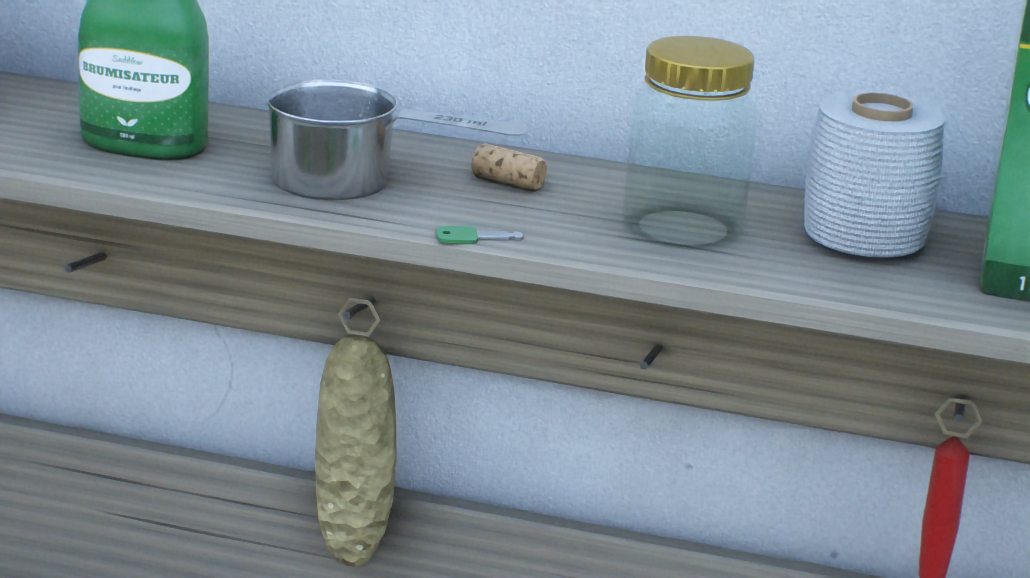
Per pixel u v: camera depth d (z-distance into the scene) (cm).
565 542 146.5
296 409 151.6
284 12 140.0
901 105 123.6
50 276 149.1
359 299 140.2
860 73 131.6
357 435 142.3
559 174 133.7
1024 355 115.7
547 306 140.0
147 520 155.0
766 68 133.0
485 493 150.2
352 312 138.2
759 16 131.9
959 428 135.7
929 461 140.4
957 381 134.5
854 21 130.4
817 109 133.2
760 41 132.5
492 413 147.6
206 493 152.7
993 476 139.6
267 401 152.0
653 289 119.9
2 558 159.9
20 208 147.6
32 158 130.5
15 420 155.7
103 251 147.2
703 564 144.4
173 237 145.3
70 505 156.3
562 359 141.2
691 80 119.7
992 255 119.0
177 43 128.5
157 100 129.7
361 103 131.9
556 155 136.9
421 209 126.7
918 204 121.7
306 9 139.6
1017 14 127.7
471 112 139.3
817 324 118.1
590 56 135.7
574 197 130.1
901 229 121.9
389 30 138.6
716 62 120.3
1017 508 140.1
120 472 154.0
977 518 141.1
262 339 150.1
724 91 120.2
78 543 157.5
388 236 123.0
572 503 148.7
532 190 130.4
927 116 122.5
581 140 138.1
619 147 137.6
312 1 139.2
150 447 153.3
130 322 152.4
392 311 143.1
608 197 130.5
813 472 142.9
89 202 127.3
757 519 145.4
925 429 136.3
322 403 142.6
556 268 121.0
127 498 154.7
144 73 129.1
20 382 156.9
